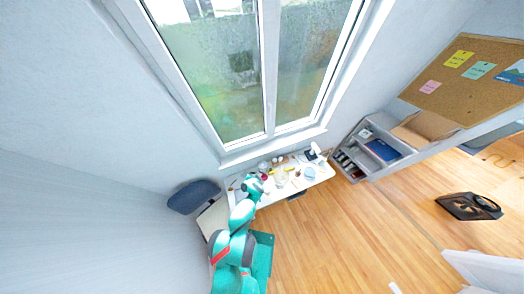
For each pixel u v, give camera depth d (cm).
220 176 119.7
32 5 26.0
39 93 35.9
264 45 52.5
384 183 179.8
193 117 68.8
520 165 180.5
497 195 159.8
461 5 66.2
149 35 38.9
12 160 43.6
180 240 106.5
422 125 106.9
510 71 70.1
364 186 179.4
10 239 38.4
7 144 42.2
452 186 170.4
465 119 88.9
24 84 33.6
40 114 39.4
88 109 42.8
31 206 43.9
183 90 54.7
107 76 38.2
